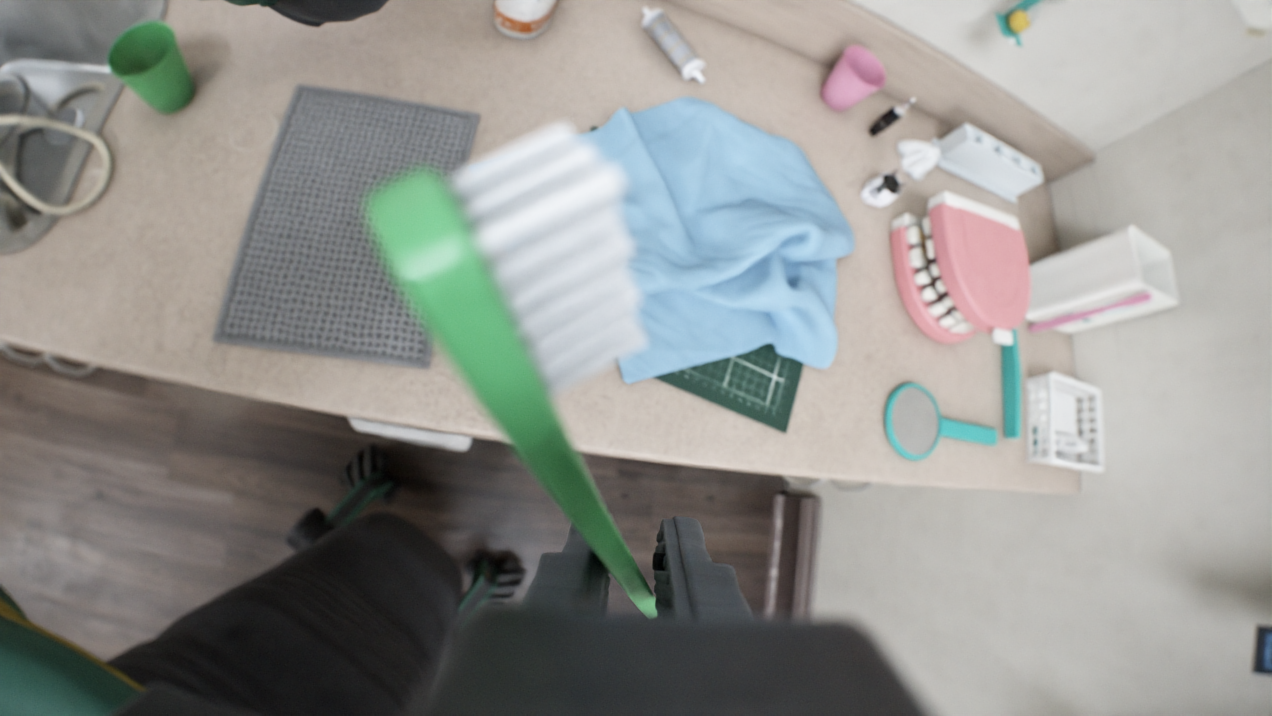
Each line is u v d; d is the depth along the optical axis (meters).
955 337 0.594
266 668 0.389
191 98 0.373
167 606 0.890
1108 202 0.693
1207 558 0.476
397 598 0.626
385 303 0.407
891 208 0.635
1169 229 0.592
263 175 0.387
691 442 0.478
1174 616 0.496
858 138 0.642
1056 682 0.626
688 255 0.492
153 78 0.315
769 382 0.515
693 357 0.489
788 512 1.413
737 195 0.547
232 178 0.380
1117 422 0.640
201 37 0.385
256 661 0.387
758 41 0.619
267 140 0.396
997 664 0.733
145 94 0.326
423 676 0.535
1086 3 0.476
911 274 0.587
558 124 0.498
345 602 0.540
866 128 0.652
